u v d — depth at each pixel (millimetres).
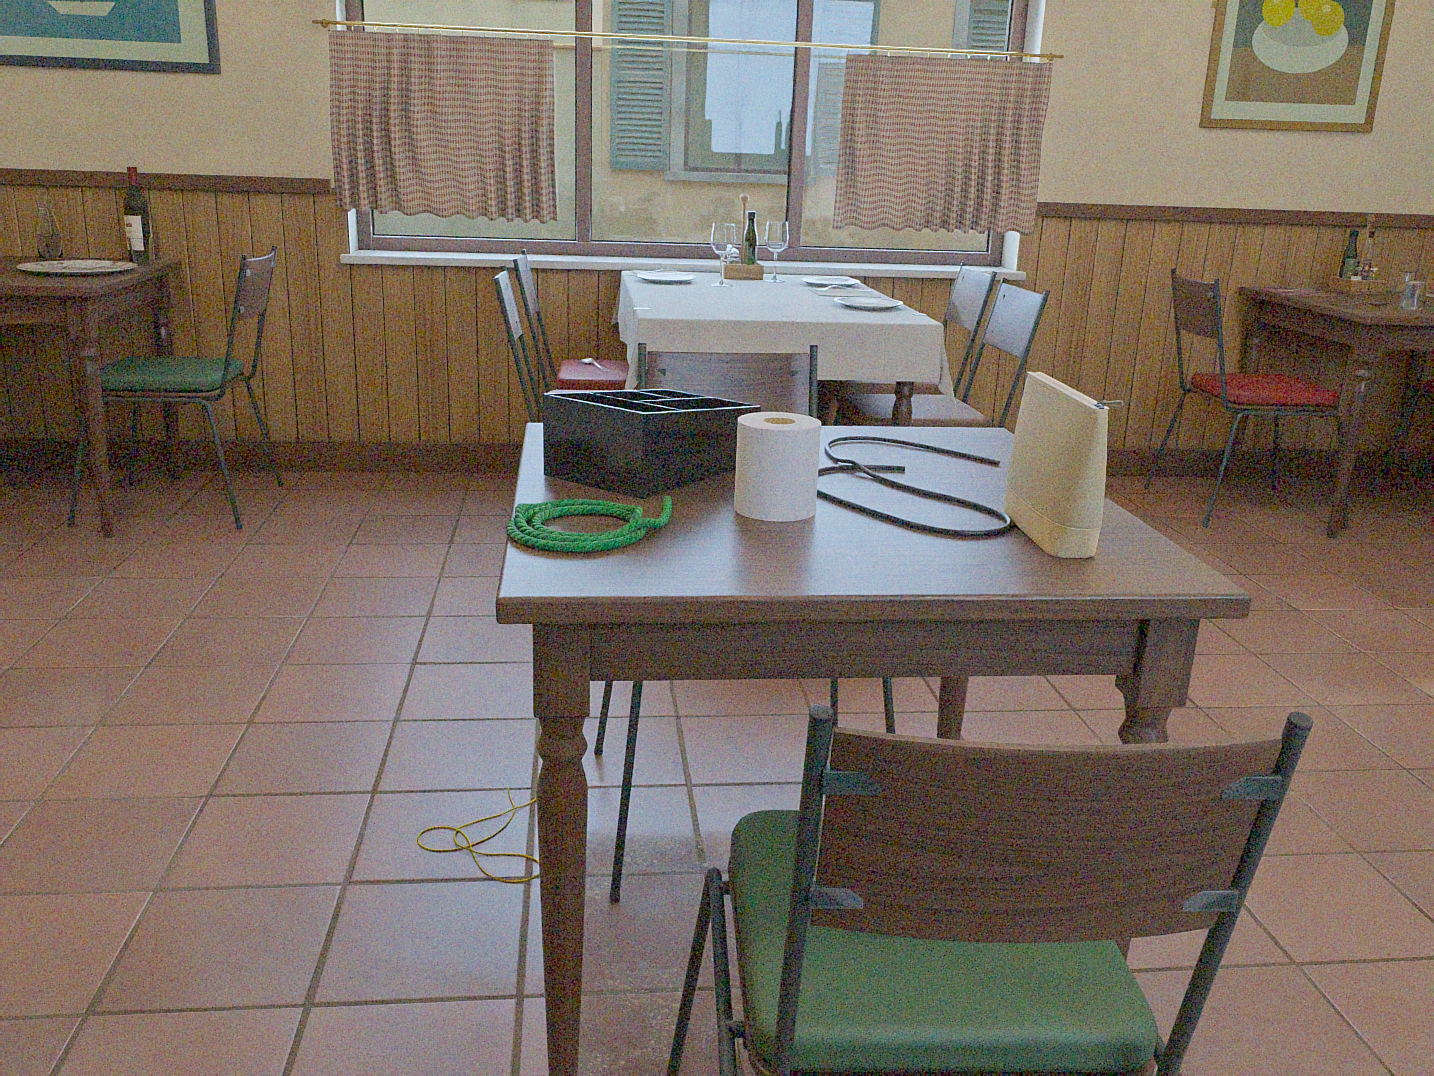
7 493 4063
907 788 837
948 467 1779
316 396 4379
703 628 1298
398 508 4054
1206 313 4082
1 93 3969
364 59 4006
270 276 3937
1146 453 4778
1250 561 3833
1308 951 1939
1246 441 4823
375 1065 1630
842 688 2820
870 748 823
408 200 4150
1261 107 4410
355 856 2101
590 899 2003
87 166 4064
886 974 1130
